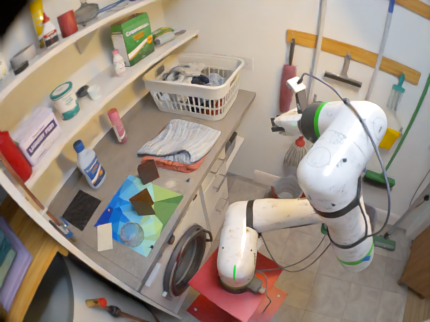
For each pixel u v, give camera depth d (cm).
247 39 126.9
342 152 38.4
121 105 129.7
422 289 133.1
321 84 130.8
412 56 90.0
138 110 144.4
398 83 103.2
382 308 145.1
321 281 165.3
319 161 39.0
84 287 73.4
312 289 162.0
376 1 78.5
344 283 162.5
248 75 146.4
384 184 157.1
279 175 206.5
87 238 92.4
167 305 129.3
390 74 105.0
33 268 39.6
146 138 129.2
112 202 103.9
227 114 139.6
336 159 38.2
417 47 84.5
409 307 140.6
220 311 153.6
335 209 42.2
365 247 56.4
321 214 45.5
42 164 65.8
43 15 45.7
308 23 105.5
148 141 124.8
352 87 123.0
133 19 89.1
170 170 114.9
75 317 58.8
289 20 108.4
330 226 49.9
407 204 166.5
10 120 63.2
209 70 145.8
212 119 134.5
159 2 119.7
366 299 152.1
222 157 142.1
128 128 135.4
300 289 162.8
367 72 111.5
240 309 89.8
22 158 58.0
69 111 77.3
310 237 188.3
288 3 100.6
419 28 76.0
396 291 151.8
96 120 114.6
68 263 72.7
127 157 121.0
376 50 99.3
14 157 53.7
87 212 100.3
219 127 132.7
